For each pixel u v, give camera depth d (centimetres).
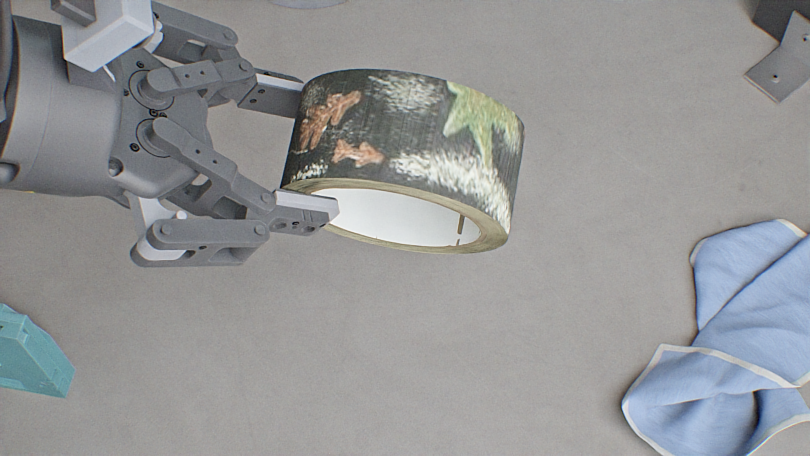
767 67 91.7
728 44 93.5
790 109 90.2
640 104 91.2
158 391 81.6
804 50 90.8
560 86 92.4
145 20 46.2
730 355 78.3
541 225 86.4
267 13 97.5
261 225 54.6
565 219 86.6
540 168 88.8
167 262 53.1
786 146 88.6
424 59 94.3
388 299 84.1
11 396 82.0
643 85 92.0
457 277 84.7
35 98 48.4
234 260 55.4
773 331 79.8
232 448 79.3
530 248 85.5
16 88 48.2
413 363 81.6
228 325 83.8
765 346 79.0
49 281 86.3
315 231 58.5
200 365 82.4
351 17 96.8
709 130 89.7
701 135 89.5
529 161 89.2
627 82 92.2
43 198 89.8
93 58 47.0
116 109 50.5
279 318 83.8
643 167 88.4
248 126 92.0
